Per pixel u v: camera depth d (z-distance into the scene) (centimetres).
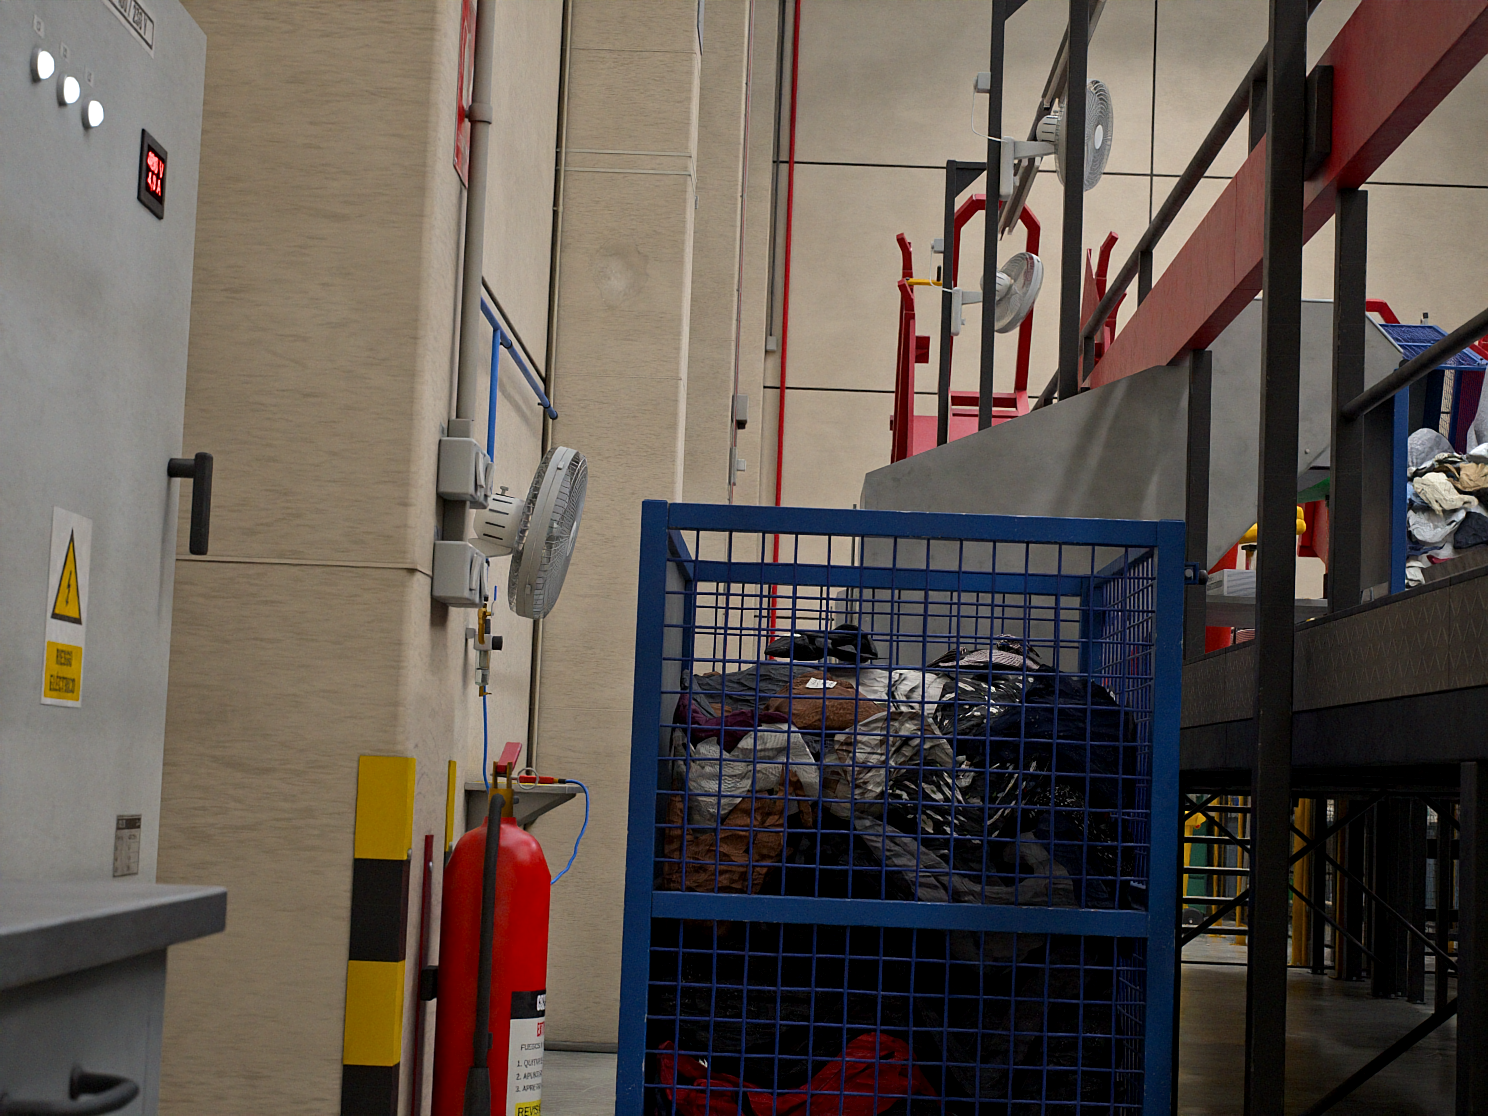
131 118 252.7
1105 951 376.6
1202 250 475.4
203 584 297.4
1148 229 557.6
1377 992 1305.5
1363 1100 839.6
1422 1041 1062.2
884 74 2192.2
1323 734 352.4
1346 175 356.4
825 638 365.8
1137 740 405.1
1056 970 366.6
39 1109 126.5
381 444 298.5
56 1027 135.6
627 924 362.0
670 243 915.8
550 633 903.9
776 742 369.9
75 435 237.6
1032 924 361.3
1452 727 283.6
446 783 330.3
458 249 322.1
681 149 918.9
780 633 2150.4
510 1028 307.0
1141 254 573.1
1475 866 273.4
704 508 367.3
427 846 312.7
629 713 900.9
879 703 417.8
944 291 1264.6
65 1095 137.8
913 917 361.6
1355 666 331.7
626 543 906.4
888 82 2191.5
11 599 220.2
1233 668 424.1
